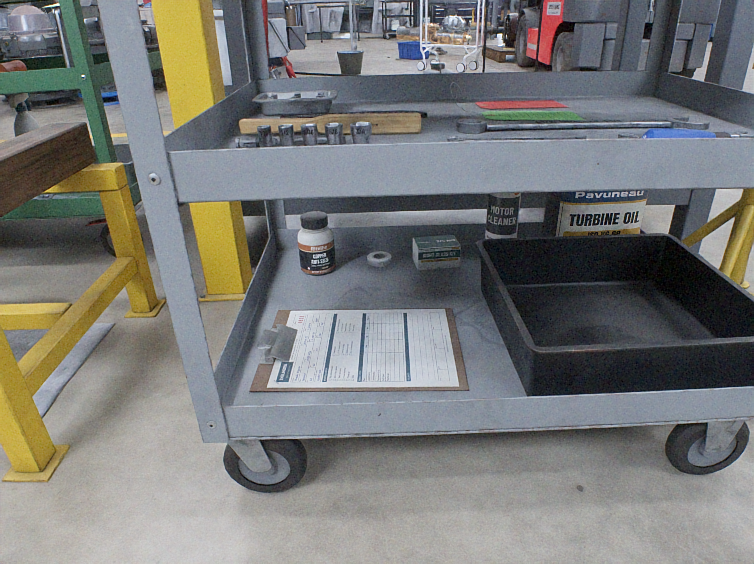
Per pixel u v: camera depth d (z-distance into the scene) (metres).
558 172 0.513
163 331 1.207
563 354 0.665
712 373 0.694
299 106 0.916
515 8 18.496
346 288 1.021
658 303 0.931
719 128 0.769
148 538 0.725
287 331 0.872
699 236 1.155
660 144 0.501
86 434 0.912
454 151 0.502
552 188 0.521
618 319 0.888
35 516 0.757
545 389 0.697
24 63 1.806
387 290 1.009
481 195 1.380
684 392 0.652
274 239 1.174
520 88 1.032
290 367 0.794
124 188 1.148
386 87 1.028
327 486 0.803
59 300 1.352
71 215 1.448
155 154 0.494
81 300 1.020
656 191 1.380
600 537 0.708
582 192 0.973
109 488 0.805
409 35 7.976
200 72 1.083
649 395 0.653
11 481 0.813
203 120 0.693
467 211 1.853
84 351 1.133
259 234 1.714
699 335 0.837
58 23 1.302
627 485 0.785
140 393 1.010
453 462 0.839
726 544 0.687
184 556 0.700
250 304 0.931
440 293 0.994
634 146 0.502
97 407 0.975
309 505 0.772
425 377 0.765
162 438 0.901
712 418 0.676
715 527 0.711
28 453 0.804
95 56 1.803
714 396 0.657
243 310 0.880
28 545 0.713
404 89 1.030
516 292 0.981
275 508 0.769
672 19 0.965
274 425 0.666
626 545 0.695
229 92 3.336
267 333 0.849
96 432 0.916
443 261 1.077
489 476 0.811
